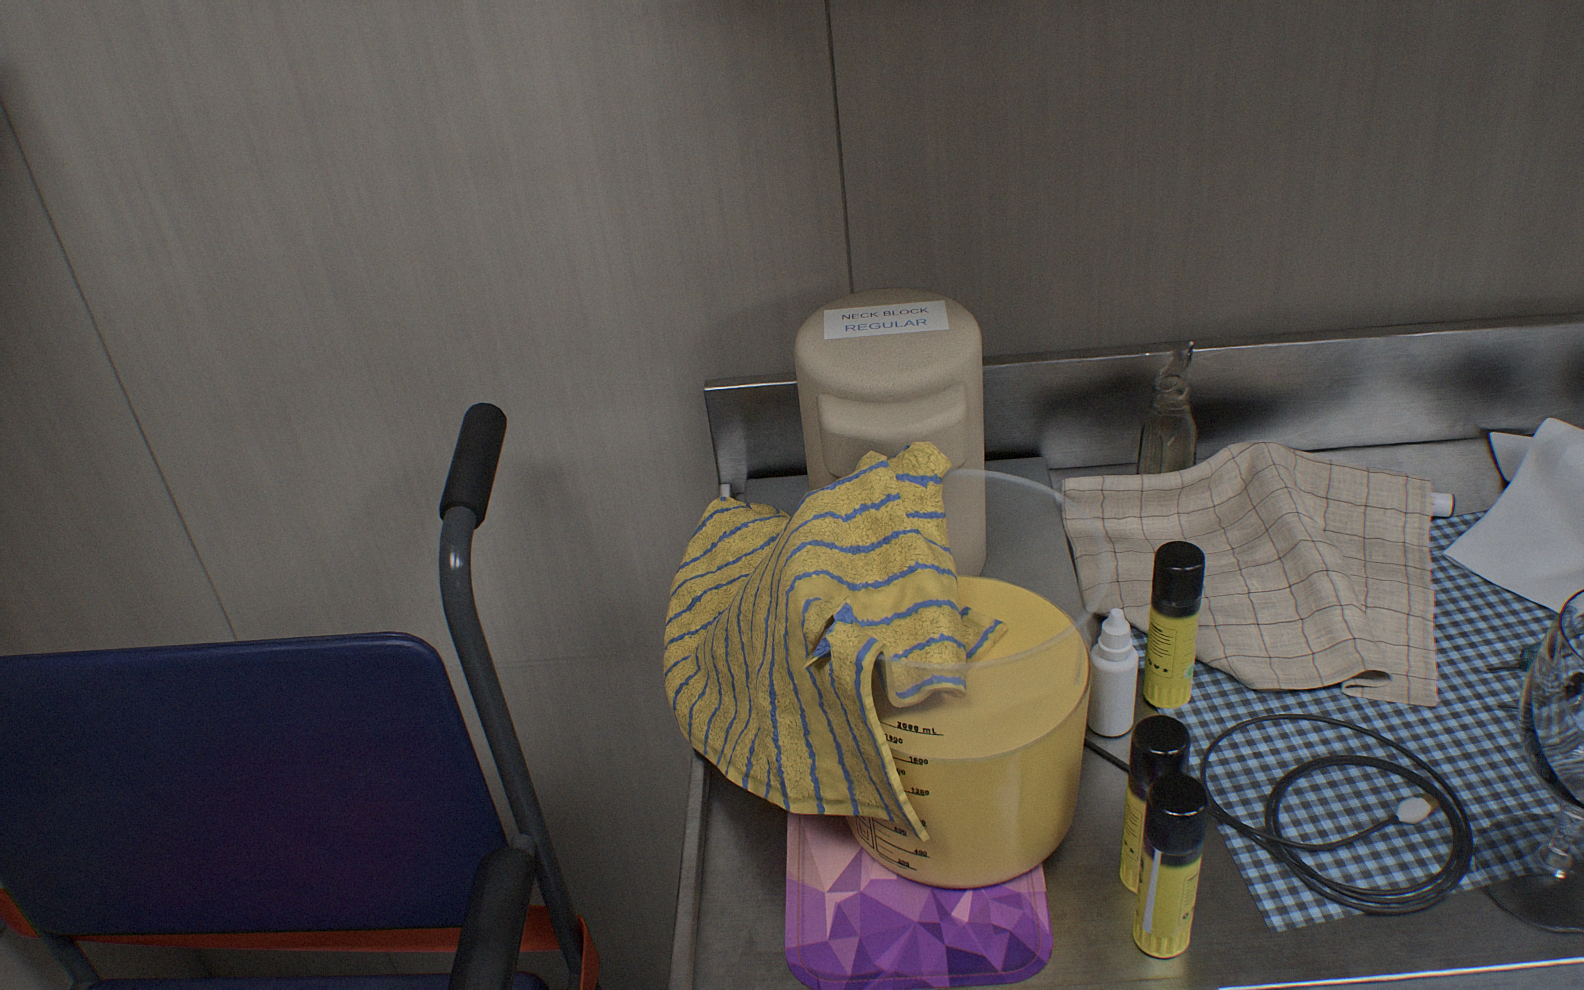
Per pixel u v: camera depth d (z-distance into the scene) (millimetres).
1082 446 1024
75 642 1205
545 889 1024
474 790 928
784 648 666
